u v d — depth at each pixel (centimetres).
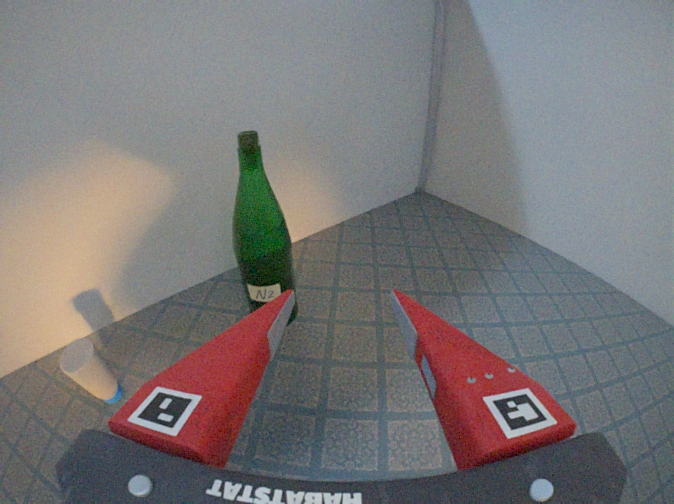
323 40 45.2
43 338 31.6
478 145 71.4
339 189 68.4
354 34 48.5
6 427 17.5
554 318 43.5
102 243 36.0
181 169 40.8
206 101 38.1
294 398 34.1
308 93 49.7
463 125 72.5
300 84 47.5
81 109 25.3
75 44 19.7
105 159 31.3
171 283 48.6
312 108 52.1
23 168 21.9
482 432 5.5
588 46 33.9
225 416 6.9
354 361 39.3
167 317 45.0
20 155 20.8
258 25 36.2
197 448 5.3
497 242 67.0
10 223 22.7
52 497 13.3
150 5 23.9
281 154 52.8
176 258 47.3
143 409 6.1
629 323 38.4
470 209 82.2
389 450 27.7
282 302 16.5
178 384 7.6
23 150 20.9
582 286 50.6
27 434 18.9
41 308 30.3
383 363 38.9
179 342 40.6
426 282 54.2
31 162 22.6
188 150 40.2
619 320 39.8
